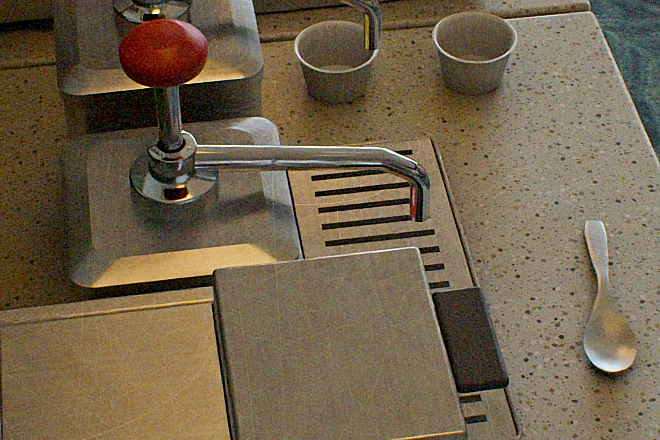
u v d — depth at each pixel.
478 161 1.218
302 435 0.733
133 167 0.926
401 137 1.238
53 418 0.755
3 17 1.312
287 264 0.808
